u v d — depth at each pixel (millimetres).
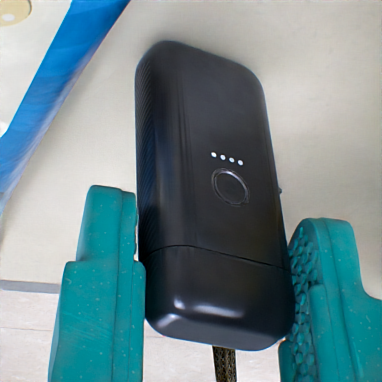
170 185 186
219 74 216
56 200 280
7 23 170
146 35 219
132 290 159
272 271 185
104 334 149
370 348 160
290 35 222
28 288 1304
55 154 259
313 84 239
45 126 210
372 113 252
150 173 191
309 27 220
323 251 178
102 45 221
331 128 257
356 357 158
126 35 218
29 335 2055
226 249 182
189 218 181
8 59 177
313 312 167
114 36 218
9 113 192
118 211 172
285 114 250
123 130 251
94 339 147
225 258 180
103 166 266
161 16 213
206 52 221
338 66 233
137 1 208
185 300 170
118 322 152
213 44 223
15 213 286
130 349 149
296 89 240
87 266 159
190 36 220
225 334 178
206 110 205
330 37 223
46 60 182
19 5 167
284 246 193
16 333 2041
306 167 273
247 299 177
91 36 183
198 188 188
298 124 254
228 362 240
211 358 2245
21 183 271
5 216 287
